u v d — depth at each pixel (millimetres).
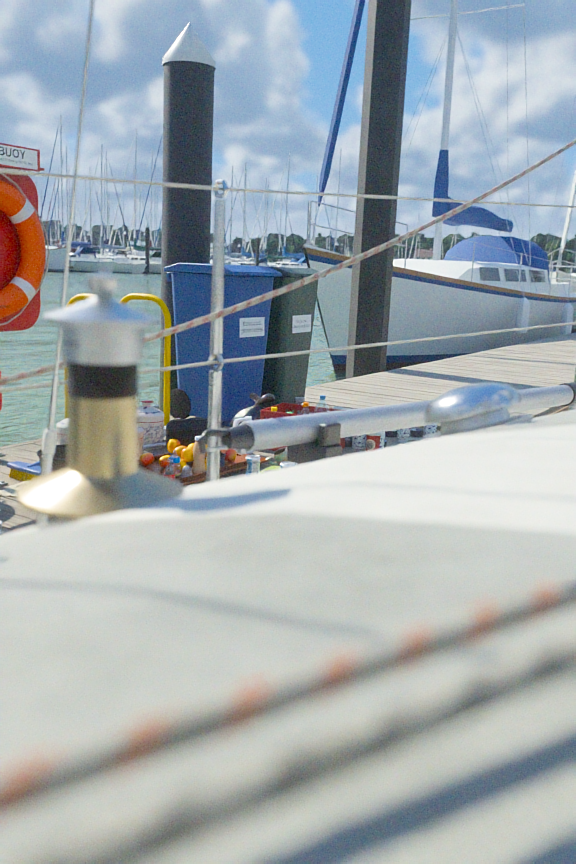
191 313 4990
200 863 146
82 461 567
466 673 219
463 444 712
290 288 1347
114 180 1226
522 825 155
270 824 156
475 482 488
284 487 546
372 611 272
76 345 547
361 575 313
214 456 1482
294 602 285
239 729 155
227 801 124
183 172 5395
